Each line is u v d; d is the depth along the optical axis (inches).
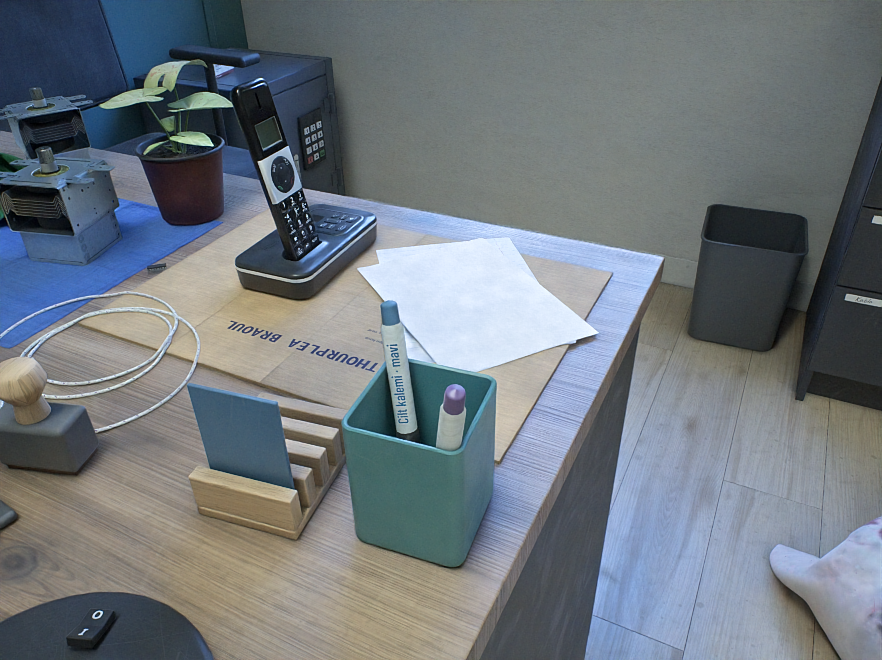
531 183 86.83
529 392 21.68
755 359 72.09
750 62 69.40
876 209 54.64
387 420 17.71
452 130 88.00
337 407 21.27
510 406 21.15
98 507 18.31
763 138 72.39
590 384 22.15
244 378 22.63
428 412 17.77
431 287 27.04
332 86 86.42
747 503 56.16
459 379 16.81
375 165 96.00
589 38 75.06
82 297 26.99
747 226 75.48
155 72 31.71
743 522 54.58
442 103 86.72
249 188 36.13
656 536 53.63
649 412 65.57
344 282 27.59
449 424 13.89
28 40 62.24
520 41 78.52
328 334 24.57
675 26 70.77
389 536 16.58
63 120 36.89
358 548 17.04
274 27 92.03
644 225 83.00
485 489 17.26
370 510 16.30
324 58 84.54
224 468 17.55
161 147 32.42
